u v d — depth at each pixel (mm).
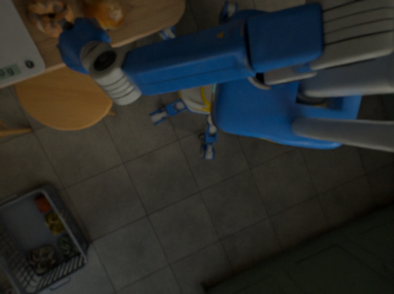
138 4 864
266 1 1830
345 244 1837
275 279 1776
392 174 2121
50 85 1105
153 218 1891
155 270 1938
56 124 1125
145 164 1838
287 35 426
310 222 2073
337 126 704
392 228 1843
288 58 431
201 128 1865
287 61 434
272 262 2021
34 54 822
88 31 626
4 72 817
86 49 597
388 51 418
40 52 840
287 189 2015
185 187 1898
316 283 1654
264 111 878
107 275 1890
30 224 1771
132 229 1878
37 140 1723
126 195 1844
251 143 1932
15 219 1755
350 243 1830
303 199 2043
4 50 811
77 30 626
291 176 2007
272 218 2025
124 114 1779
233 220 1981
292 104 888
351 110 923
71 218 1777
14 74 820
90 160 1782
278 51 430
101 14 800
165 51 493
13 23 806
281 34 426
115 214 1848
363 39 405
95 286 1887
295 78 712
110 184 1819
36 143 1724
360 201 2111
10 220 1752
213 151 1640
